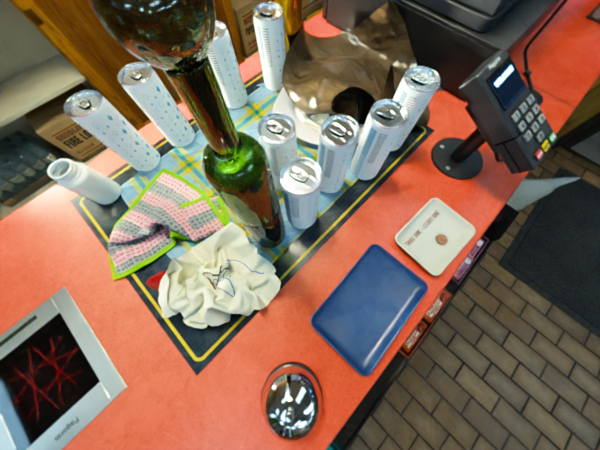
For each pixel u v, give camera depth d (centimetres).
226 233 35.4
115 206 40.0
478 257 61.9
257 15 37.8
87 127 31.6
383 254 36.0
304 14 182.5
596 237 131.2
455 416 102.9
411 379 108.0
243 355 31.8
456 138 44.2
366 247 37.2
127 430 29.0
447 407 104.1
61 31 95.1
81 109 30.8
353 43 54.5
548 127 32.7
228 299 31.0
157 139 45.4
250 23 155.4
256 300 31.4
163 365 31.5
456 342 113.4
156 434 28.8
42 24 90.1
